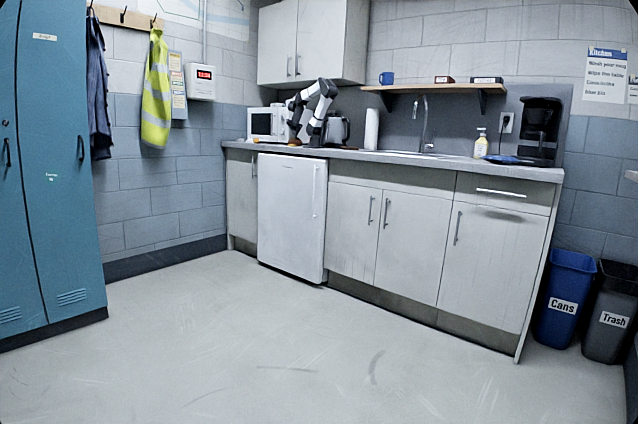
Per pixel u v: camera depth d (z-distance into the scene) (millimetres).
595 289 1509
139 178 2061
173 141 2199
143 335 1532
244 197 2486
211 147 2446
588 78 1511
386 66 2210
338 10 2032
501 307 1454
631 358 1279
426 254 1648
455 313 1599
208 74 2178
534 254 1335
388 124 2267
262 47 2497
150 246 2208
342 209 1930
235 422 1090
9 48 1065
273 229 2280
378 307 1938
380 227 1790
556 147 1546
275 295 2018
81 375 1217
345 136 2278
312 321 1757
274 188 2207
